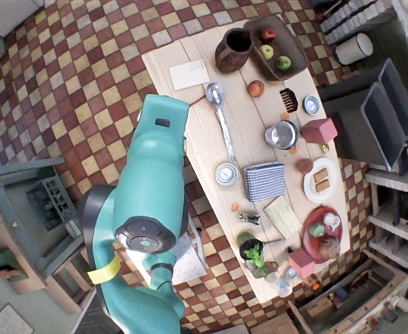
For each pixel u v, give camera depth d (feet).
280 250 2.765
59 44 3.909
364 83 2.579
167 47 2.098
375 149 2.523
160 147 0.738
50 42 3.841
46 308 2.597
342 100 2.921
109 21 4.006
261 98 2.336
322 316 5.415
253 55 2.147
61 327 2.625
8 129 4.103
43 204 3.911
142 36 4.225
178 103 0.747
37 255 2.442
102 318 5.583
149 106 0.722
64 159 4.516
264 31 1.993
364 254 6.523
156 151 0.718
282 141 2.314
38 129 4.274
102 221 0.750
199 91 2.242
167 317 0.834
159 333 0.741
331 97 3.645
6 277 1.834
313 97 2.350
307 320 6.153
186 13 4.222
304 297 6.425
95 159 4.658
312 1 4.235
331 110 3.093
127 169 0.645
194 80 2.198
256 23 1.930
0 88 3.791
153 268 2.664
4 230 1.954
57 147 4.450
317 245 2.850
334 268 6.343
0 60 3.597
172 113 0.756
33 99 4.092
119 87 4.413
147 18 4.132
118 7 3.946
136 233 0.530
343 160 5.483
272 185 2.322
